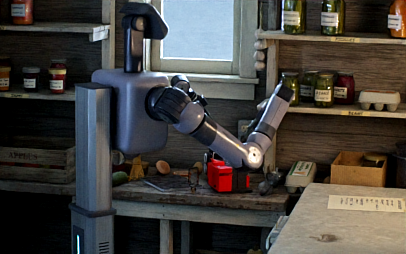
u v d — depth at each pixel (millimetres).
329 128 4147
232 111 4231
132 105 3345
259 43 4040
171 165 4332
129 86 3337
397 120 4078
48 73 4397
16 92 4150
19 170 3993
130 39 3440
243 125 4185
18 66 4425
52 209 4497
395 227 3183
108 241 3439
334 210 3390
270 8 4029
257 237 4295
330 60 4101
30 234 4543
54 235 4516
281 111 3562
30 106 4442
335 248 2949
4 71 4148
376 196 3593
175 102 3288
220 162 3913
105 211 3415
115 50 4308
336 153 4157
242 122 4186
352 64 4083
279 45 4141
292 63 4141
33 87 4140
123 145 3393
